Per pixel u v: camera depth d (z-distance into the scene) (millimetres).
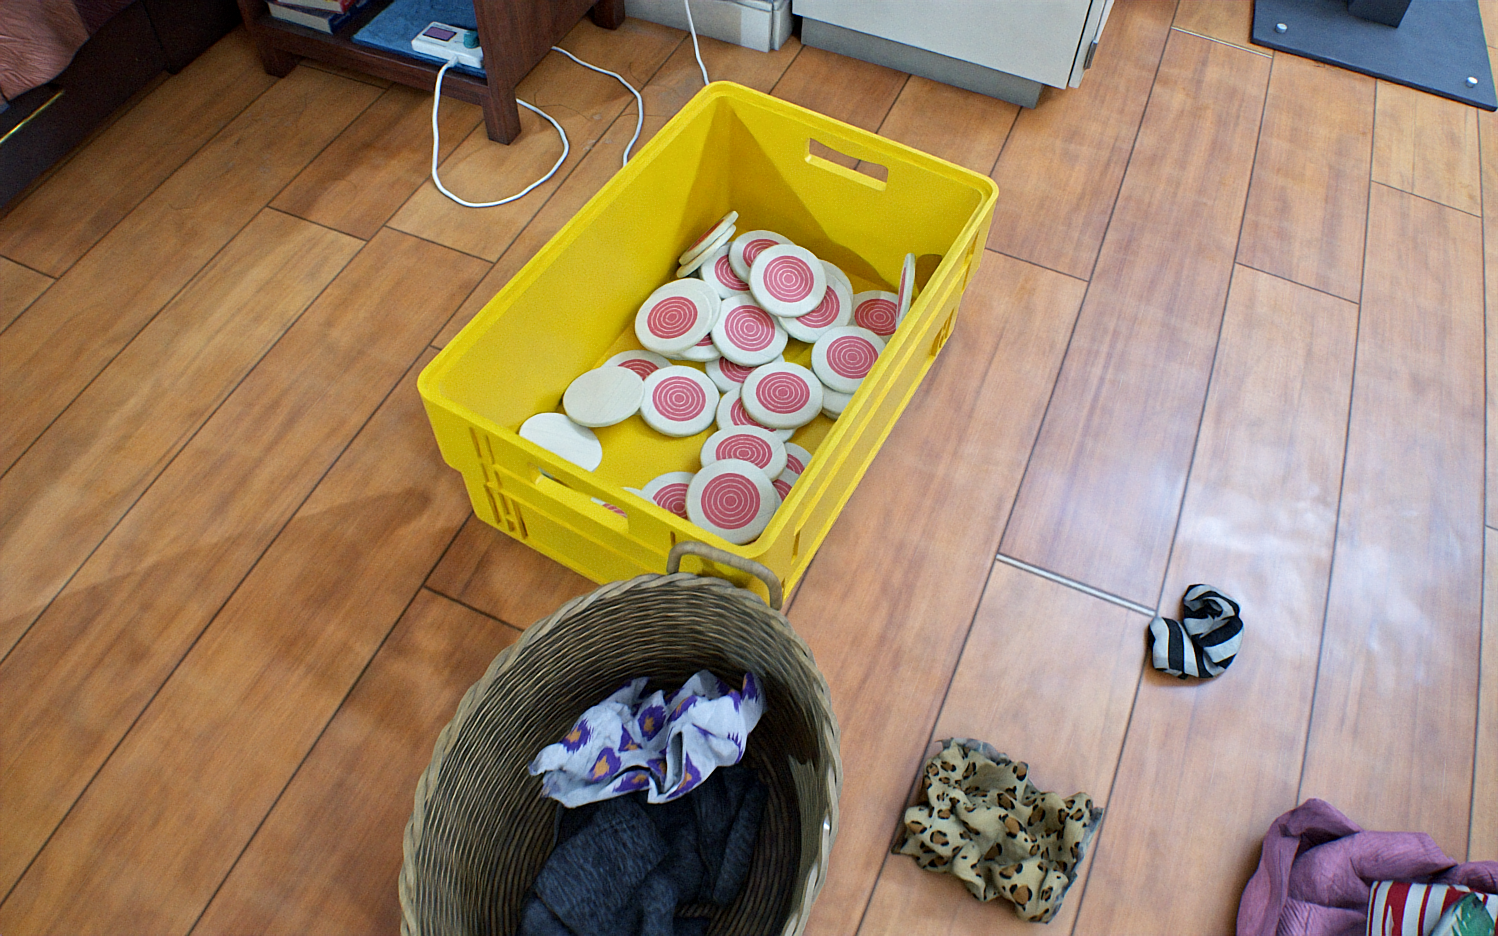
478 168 1608
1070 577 1222
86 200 1555
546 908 932
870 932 988
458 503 1257
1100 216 1585
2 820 1010
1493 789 1074
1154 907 1004
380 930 973
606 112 1695
